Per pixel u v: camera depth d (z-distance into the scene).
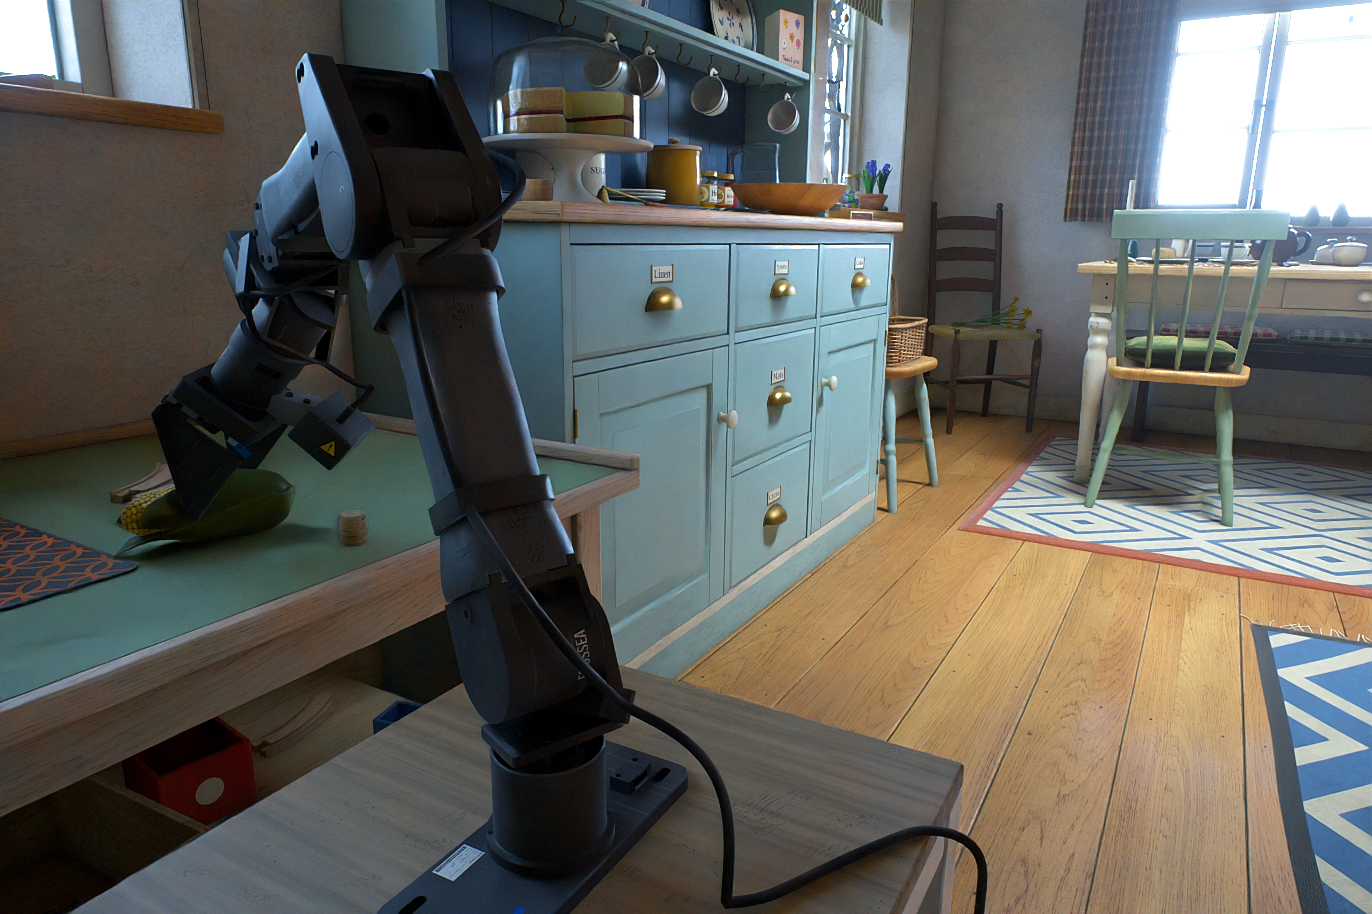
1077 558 2.409
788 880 0.462
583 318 1.330
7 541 0.794
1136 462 3.446
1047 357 4.249
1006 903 1.151
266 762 1.151
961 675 1.754
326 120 0.486
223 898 0.454
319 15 1.402
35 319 1.120
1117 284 2.690
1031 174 4.123
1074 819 1.320
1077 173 3.937
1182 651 1.866
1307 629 1.978
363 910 0.446
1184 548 2.478
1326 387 3.715
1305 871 1.207
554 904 0.438
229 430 0.735
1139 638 1.926
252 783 1.062
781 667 1.780
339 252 0.500
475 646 0.465
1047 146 4.066
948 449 3.655
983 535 2.590
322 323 0.730
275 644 0.721
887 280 2.525
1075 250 4.094
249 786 1.060
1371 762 1.462
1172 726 1.576
